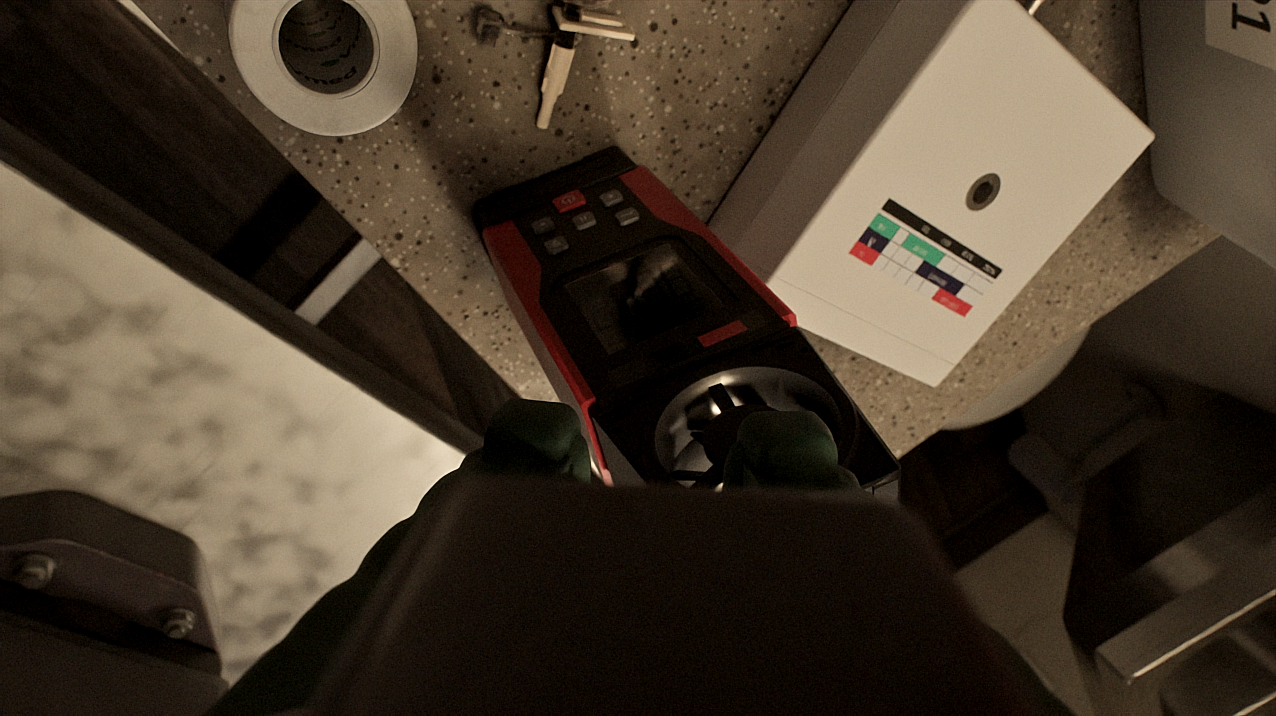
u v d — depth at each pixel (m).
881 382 0.465
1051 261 0.449
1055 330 0.486
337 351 0.588
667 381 0.233
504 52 0.295
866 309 0.349
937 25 0.288
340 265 1.150
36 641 0.493
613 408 0.231
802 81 0.335
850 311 0.347
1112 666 0.996
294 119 0.215
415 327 1.408
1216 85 0.350
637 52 0.310
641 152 0.335
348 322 1.363
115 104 1.072
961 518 2.316
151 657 0.554
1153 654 0.981
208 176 1.160
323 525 0.631
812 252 0.323
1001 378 0.497
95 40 1.025
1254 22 0.314
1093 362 1.426
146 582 0.552
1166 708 1.245
